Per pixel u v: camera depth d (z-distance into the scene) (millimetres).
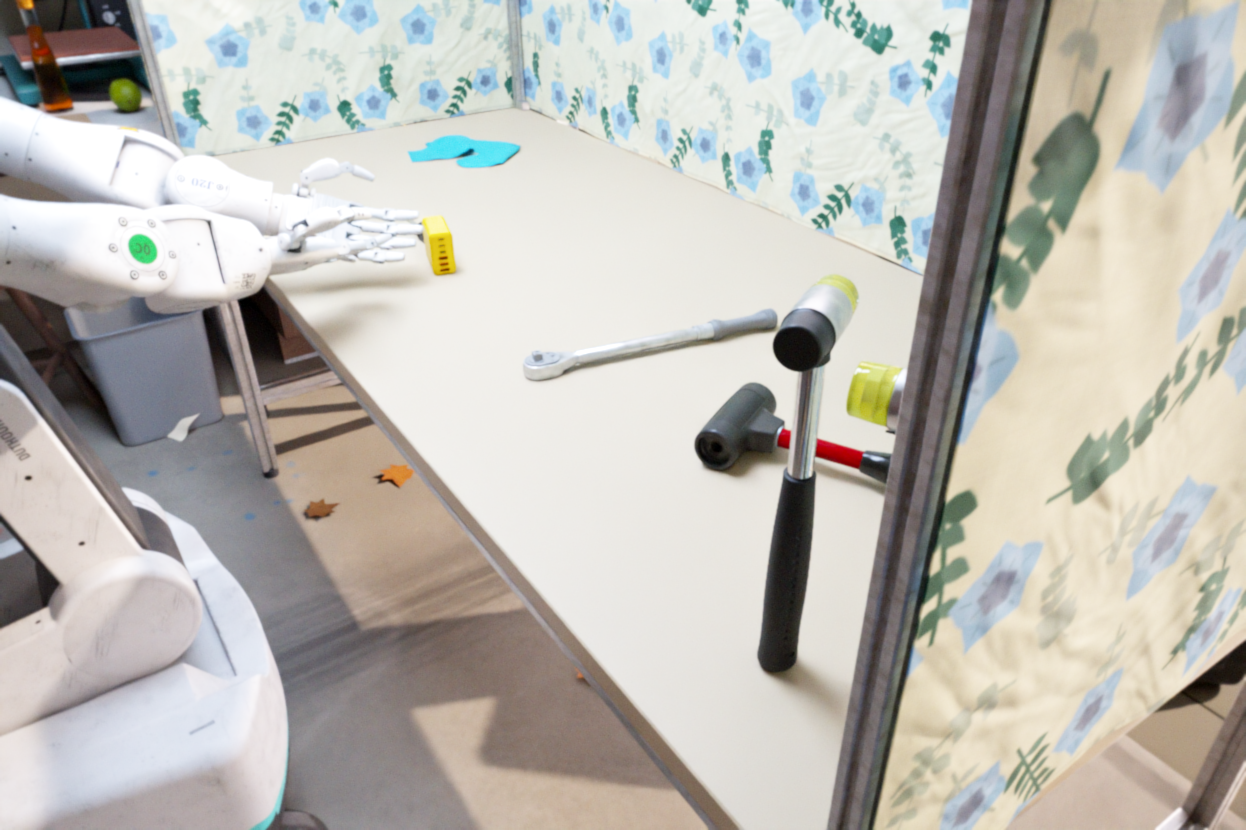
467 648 1630
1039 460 358
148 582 1046
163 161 1101
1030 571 402
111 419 2283
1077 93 268
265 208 1130
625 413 959
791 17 1315
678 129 1610
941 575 358
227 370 2489
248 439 2202
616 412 961
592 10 1720
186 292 912
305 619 1693
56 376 2469
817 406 550
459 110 1983
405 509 1968
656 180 1605
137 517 1120
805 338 493
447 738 1467
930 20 1128
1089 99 272
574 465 881
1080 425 366
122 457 2142
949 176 291
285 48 1740
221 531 1910
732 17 1415
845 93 1273
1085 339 335
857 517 810
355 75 1832
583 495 840
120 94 1837
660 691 647
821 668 664
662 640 688
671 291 1214
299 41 1750
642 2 1593
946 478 348
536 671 1584
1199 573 555
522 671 1584
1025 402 331
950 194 293
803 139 1362
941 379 319
